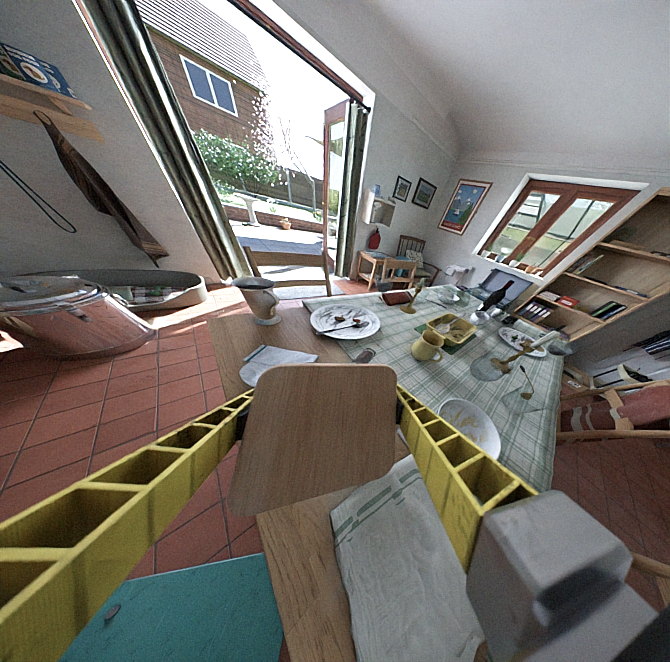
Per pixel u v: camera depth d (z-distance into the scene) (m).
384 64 1.275
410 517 0.261
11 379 0.742
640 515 0.957
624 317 1.673
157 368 0.930
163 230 1.245
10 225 0.926
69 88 0.759
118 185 1.020
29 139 0.810
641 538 0.870
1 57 0.658
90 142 0.891
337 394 0.073
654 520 0.955
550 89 1.219
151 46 0.825
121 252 1.208
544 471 0.361
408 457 0.326
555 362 0.795
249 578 0.513
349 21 1.065
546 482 0.344
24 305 0.655
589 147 1.465
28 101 0.758
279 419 0.063
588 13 0.811
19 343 0.727
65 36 0.715
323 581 0.202
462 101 1.579
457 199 2.358
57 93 0.713
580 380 1.928
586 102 1.222
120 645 0.406
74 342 0.796
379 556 0.224
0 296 0.642
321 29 1.031
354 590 0.200
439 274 2.966
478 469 0.051
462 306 1.114
